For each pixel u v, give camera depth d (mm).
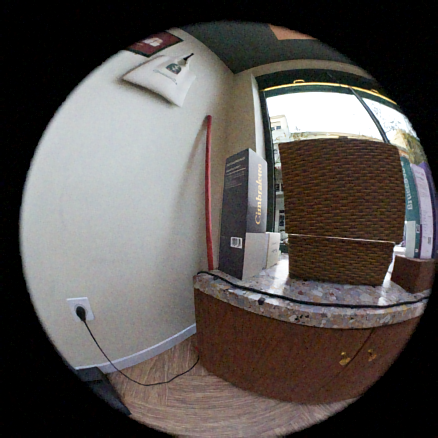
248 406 119
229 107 689
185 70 242
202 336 270
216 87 519
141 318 321
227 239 314
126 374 135
